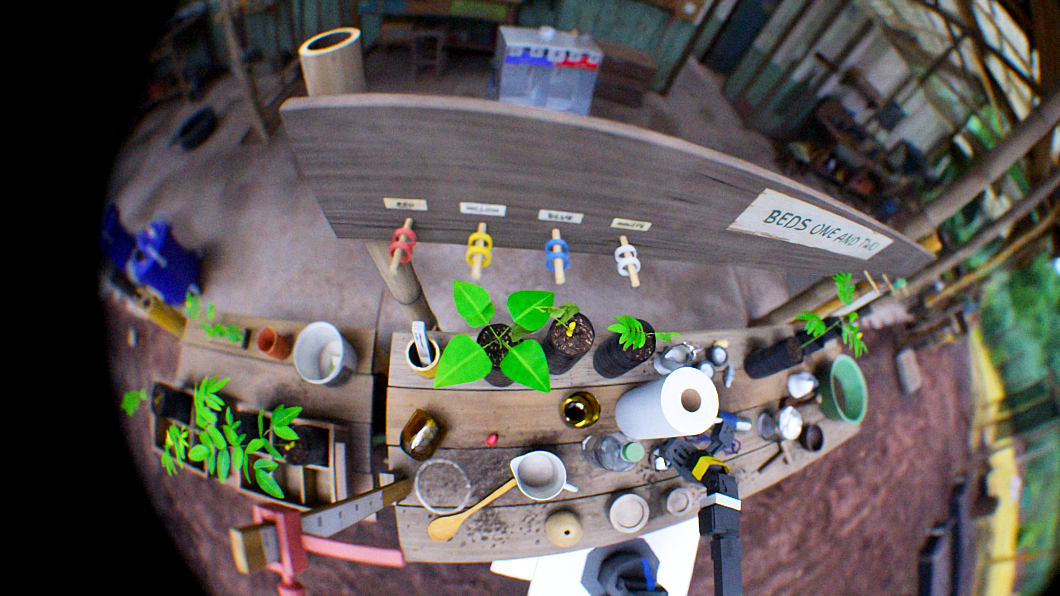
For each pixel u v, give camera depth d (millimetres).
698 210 377
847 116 3206
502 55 1026
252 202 911
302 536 98
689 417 501
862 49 2395
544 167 280
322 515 147
